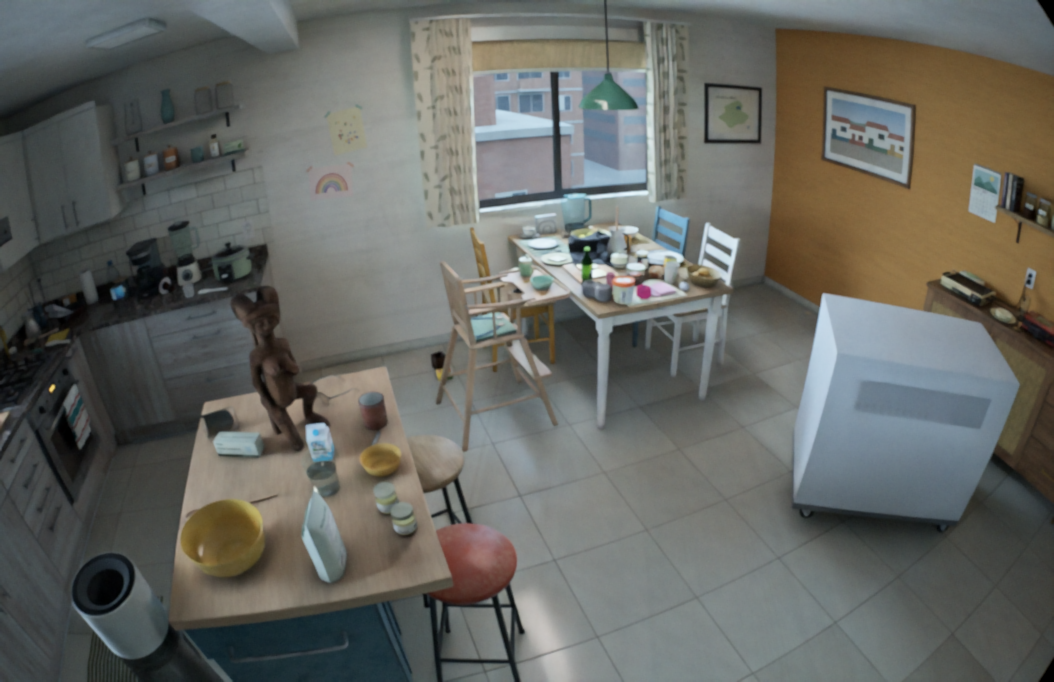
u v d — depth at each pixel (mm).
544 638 1972
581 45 3451
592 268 2964
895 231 3323
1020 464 2098
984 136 2321
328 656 1255
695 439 3030
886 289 3529
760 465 2780
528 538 2467
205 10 1064
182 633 1215
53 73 1686
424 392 3594
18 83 1477
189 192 3074
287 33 2038
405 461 1597
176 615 1041
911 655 1553
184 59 2678
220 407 1863
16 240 2162
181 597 1095
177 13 1605
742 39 3821
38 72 1496
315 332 3797
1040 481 1934
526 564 2328
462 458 2012
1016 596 1573
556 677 1804
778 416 3149
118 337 2737
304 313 3711
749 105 4102
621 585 2187
